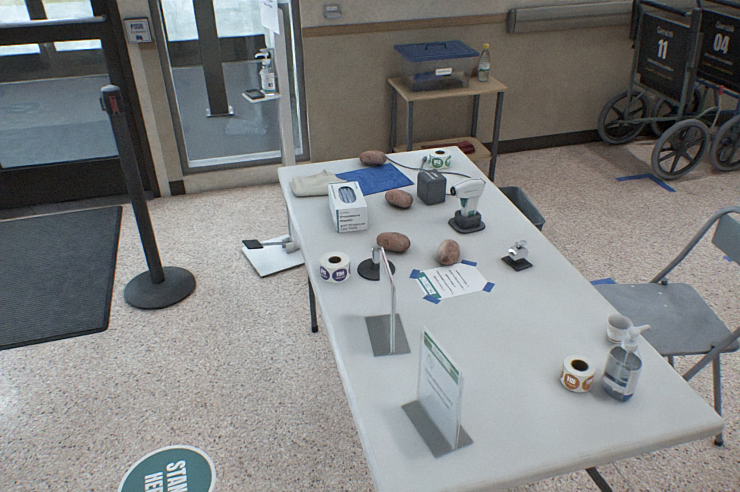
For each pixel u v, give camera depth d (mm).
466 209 1885
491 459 1183
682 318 1973
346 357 1431
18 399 2309
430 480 1145
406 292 1643
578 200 3596
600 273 2963
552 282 1674
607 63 4015
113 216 3483
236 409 2254
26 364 2470
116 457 2078
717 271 2966
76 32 3180
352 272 1725
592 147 4251
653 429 1240
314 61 3495
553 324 1523
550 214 3459
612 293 2090
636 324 1950
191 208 3568
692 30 3310
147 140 3482
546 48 3839
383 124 3823
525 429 1244
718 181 3785
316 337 2589
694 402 1300
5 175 3473
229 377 2394
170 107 3446
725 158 4005
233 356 2496
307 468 2031
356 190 1972
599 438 1223
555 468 1175
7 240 3273
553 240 3224
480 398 1317
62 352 2528
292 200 2096
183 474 2016
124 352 2524
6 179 3487
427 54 3334
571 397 1316
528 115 4068
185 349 2535
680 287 2114
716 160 3821
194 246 3214
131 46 3199
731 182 3771
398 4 3449
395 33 3532
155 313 2740
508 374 1377
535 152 4190
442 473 1157
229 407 2263
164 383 2371
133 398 2306
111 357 2499
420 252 1809
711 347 1852
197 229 3363
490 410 1288
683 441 1248
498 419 1267
